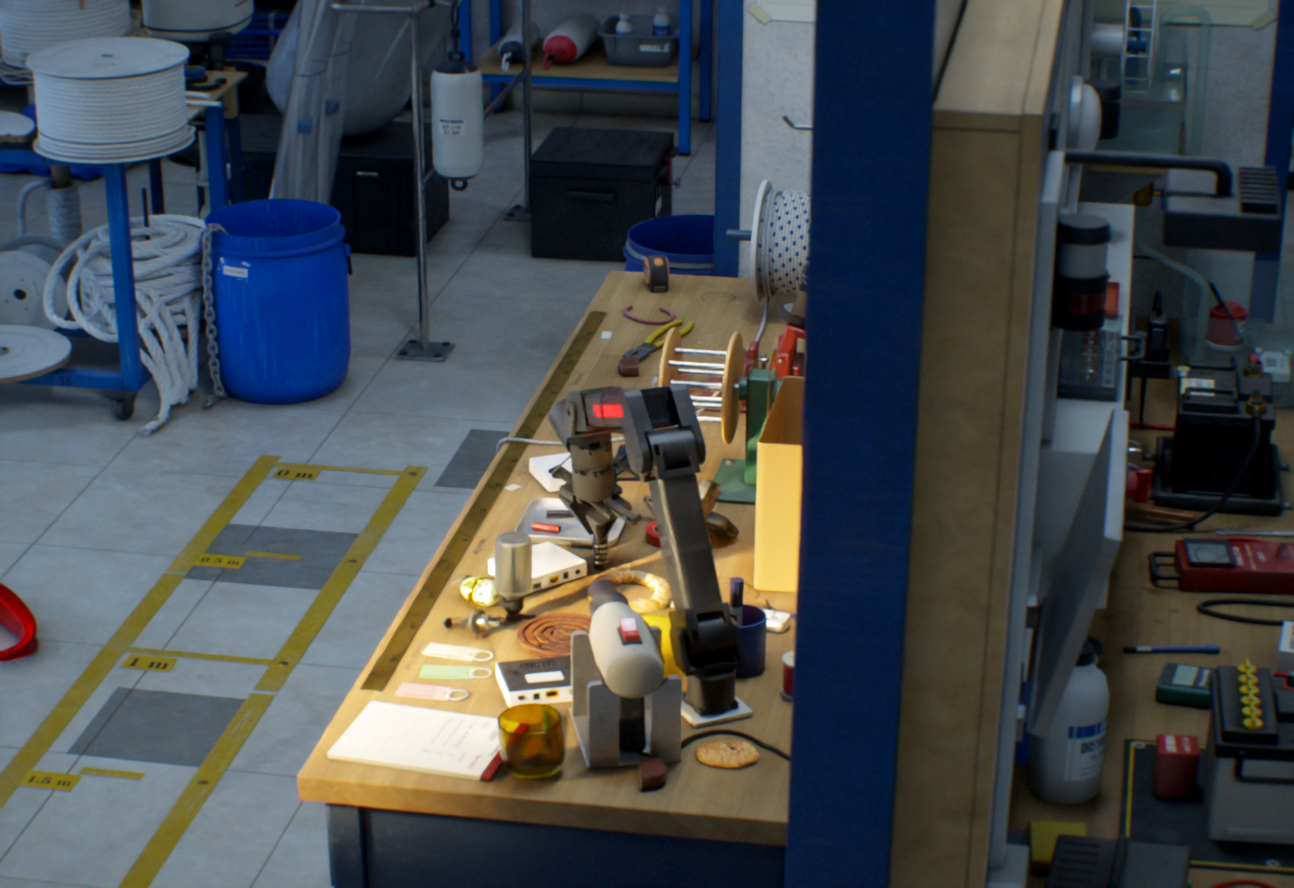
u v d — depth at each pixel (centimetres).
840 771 258.6
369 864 338.3
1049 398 328.2
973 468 251.2
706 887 330.4
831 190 232.2
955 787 267.3
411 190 762.5
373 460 632.6
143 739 506.4
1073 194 386.7
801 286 436.8
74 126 607.8
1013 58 253.3
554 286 747.6
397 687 352.5
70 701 520.3
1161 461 420.7
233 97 716.2
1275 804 314.5
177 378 657.7
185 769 495.8
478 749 335.4
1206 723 346.0
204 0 704.7
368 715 343.7
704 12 885.8
